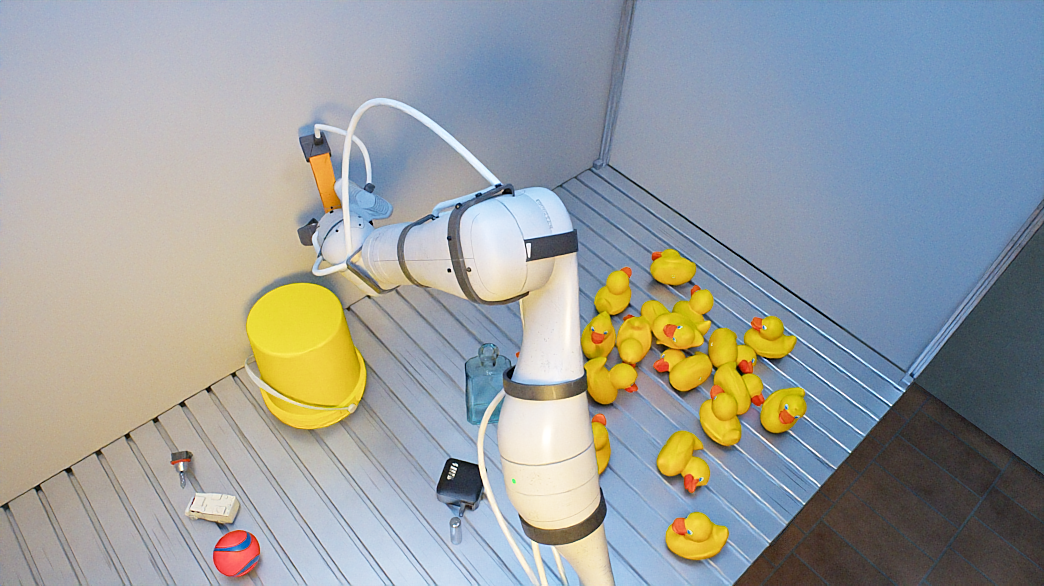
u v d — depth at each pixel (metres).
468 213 0.588
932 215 1.156
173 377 1.181
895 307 1.297
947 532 1.960
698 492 1.165
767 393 1.300
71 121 0.827
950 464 2.103
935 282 1.211
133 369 1.112
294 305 1.128
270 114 1.009
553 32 1.321
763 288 1.473
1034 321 1.898
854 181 1.235
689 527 1.041
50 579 1.023
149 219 0.975
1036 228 1.023
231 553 1.001
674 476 1.182
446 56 1.174
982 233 1.107
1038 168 1.000
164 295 1.069
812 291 1.428
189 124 0.932
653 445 1.218
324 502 1.123
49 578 1.023
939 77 1.043
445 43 1.155
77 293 0.966
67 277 0.941
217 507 1.071
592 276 1.485
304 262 1.233
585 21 1.366
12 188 0.825
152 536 1.072
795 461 1.211
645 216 1.601
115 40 0.807
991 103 1.006
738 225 1.494
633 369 1.232
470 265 0.588
